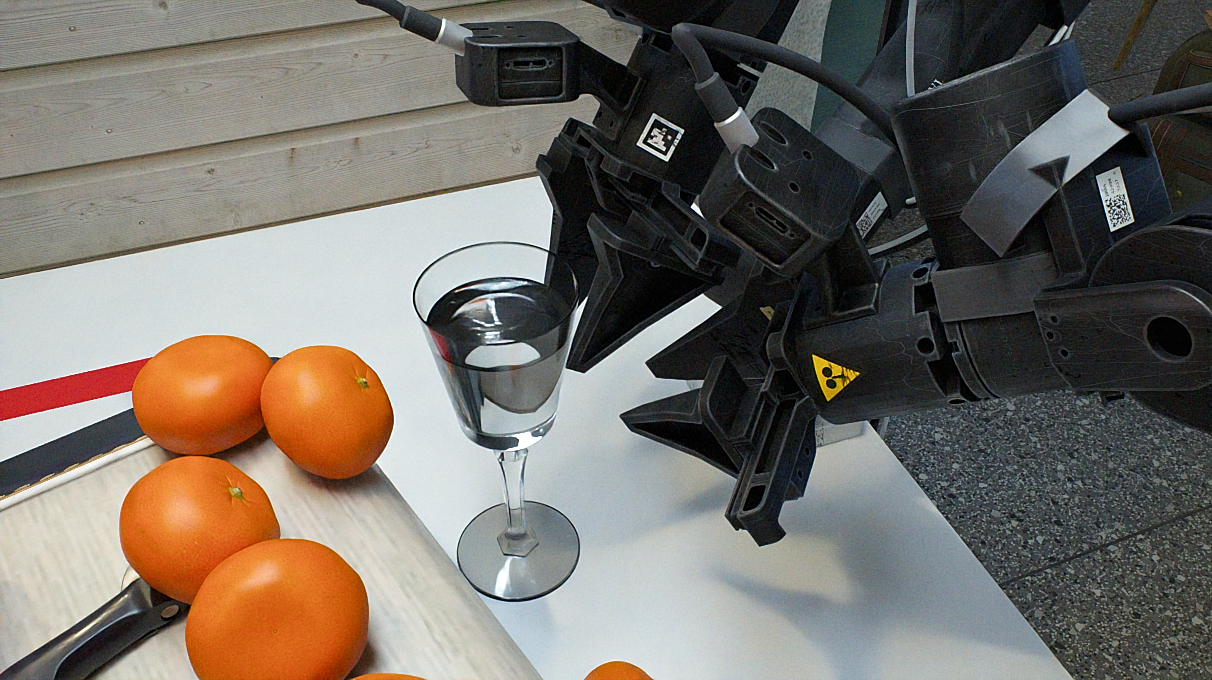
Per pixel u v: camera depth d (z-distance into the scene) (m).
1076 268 0.320
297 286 0.794
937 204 0.348
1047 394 1.836
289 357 0.386
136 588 0.345
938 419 1.788
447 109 0.844
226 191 0.820
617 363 0.729
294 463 0.404
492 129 0.870
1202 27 2.976
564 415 0.689
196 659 0.306
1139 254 0.290
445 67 0.820
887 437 1.755
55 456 0.406
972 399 0.379
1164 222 0.285
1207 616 1.492
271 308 0.774
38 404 0.696
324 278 0.802
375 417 0.384
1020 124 0.325
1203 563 1.562
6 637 0.346
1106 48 2.877
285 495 0.392
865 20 1.480
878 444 0.670
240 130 0.793
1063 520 1.622
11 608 0.354
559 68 0.423
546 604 0.577
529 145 0.893
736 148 0.357
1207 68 1.990
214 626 0.302
